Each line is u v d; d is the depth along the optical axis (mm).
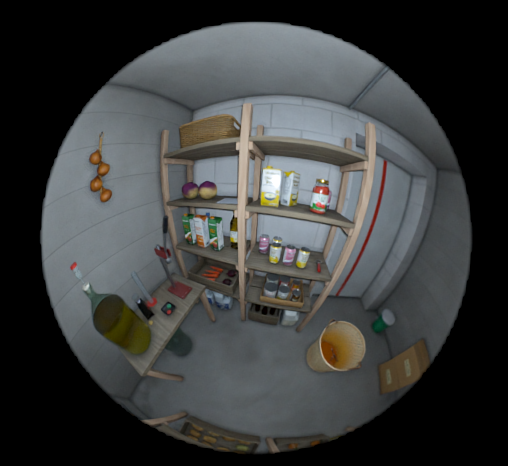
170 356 571
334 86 226
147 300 563
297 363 653
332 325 709
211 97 451
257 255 789
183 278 819
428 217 374
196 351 694
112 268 347
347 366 401
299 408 261
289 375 560
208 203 588
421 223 441
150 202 569
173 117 462
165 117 407
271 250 686
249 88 391
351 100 274
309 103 432
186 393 315
